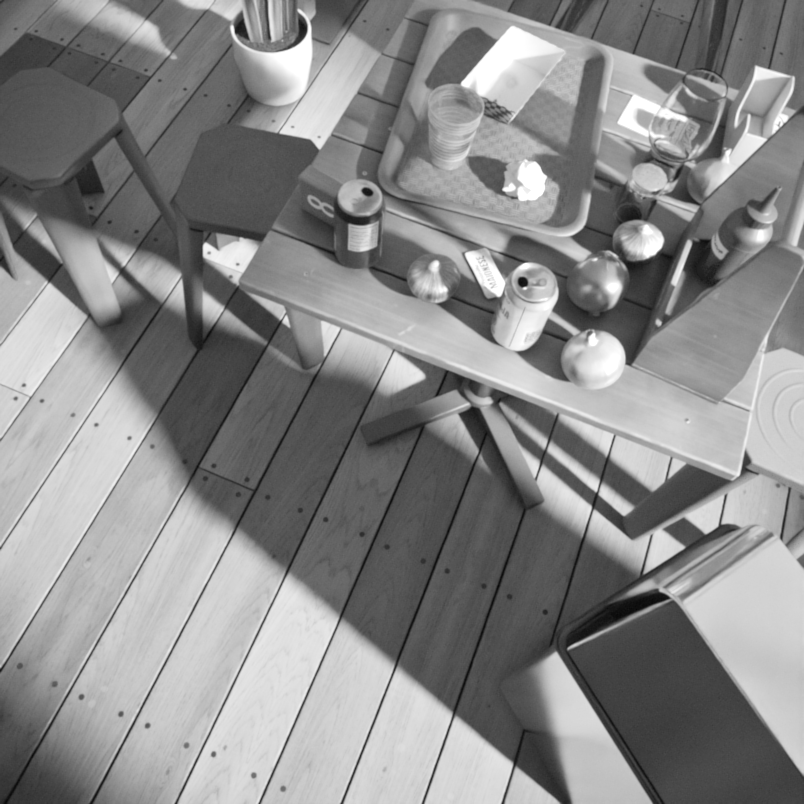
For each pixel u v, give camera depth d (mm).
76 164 1473
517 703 1435
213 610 1546
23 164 1453
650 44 2424
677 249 1094
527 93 1226
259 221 1434
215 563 1590
